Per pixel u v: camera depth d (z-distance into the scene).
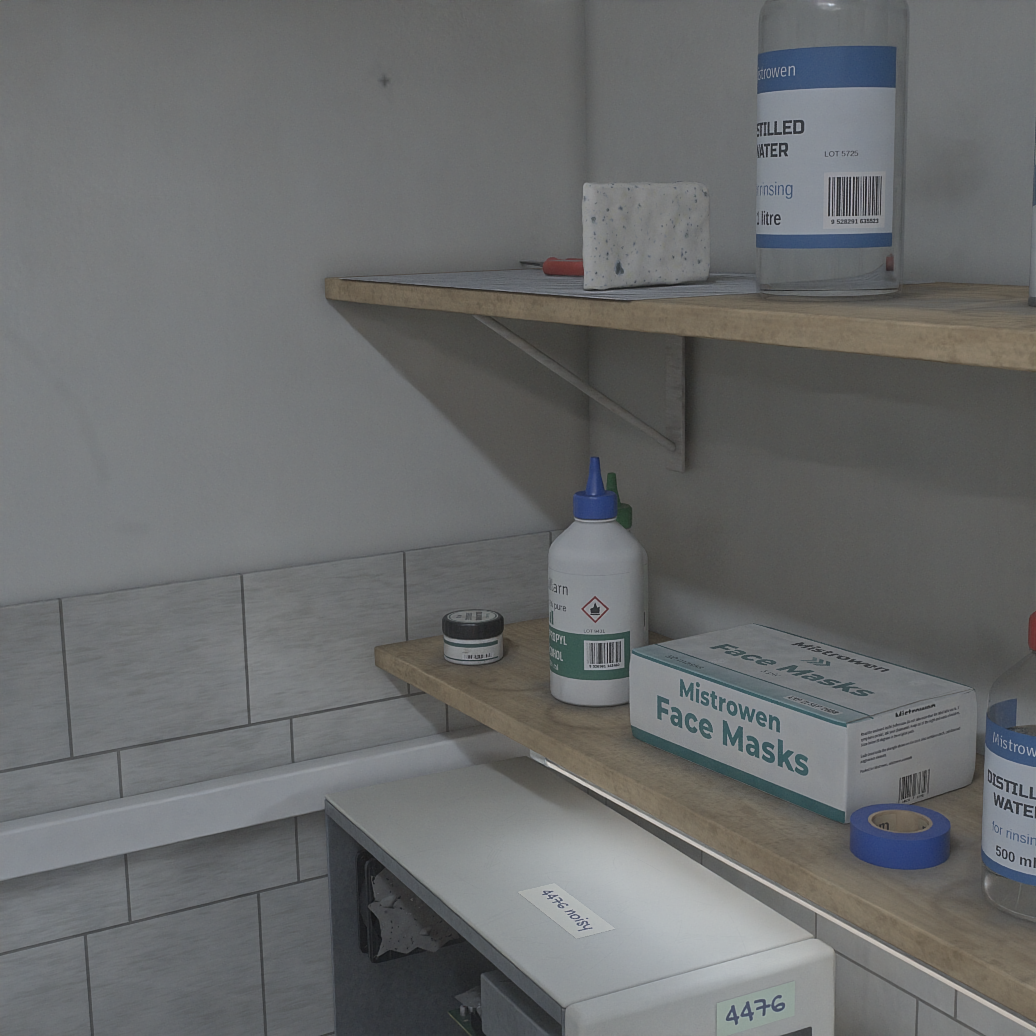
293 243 1.331
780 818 1.006
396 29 1.348
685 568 1.397
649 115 1.369
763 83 0.920
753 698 1.046
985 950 0.826
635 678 1.149
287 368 1.345
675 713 1.114
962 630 1.121
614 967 1.030
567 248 1.464
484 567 1.459
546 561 1.492
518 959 1.044
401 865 1.204
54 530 1.267
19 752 1.270
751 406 1.294
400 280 1.250
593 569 1.209
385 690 1.427
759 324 0.862
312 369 1.356
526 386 1.464
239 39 1.282
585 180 1.462
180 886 1.357
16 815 1.276
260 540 1.356
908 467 1.148
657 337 1.395
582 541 1.218
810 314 0.828
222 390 1.319
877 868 0.929
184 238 1.284
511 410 1.460
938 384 1.114
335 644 1.395
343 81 1.331
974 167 1.064
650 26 1.354
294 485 1.364
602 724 1.193
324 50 1.319
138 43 1.242
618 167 1.417
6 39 1.193
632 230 1.060
